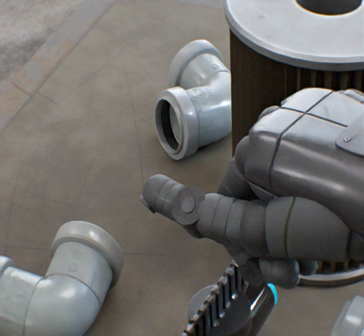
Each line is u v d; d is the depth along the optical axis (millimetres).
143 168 644
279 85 486
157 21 804
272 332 520
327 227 354
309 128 372
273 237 368
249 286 502
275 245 369
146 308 540
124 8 827
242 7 501
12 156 664
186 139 622
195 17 806
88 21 829
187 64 671
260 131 378
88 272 513
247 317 467
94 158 656
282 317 528
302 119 379
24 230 600
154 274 562
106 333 526
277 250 370
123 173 641
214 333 460
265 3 504
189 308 475
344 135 362
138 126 683
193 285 553
